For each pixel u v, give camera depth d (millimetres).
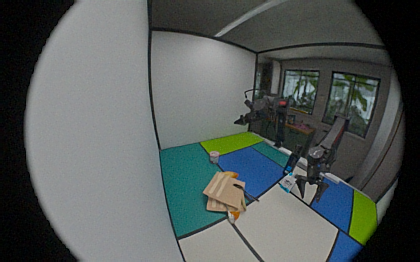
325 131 1329
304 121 1698
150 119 553
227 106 970
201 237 272
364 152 738
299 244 201
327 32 521
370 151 531
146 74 481
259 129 2255
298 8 415
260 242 245
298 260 148
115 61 104
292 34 823
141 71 328
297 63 1559
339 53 741
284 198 413
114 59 100
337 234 166
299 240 215
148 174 249
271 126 1984
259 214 355
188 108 798
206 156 757
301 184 320
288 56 1527
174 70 644
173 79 665
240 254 214
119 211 67
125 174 113
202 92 805
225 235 282
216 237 275
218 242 257
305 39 822
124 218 69
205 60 716
